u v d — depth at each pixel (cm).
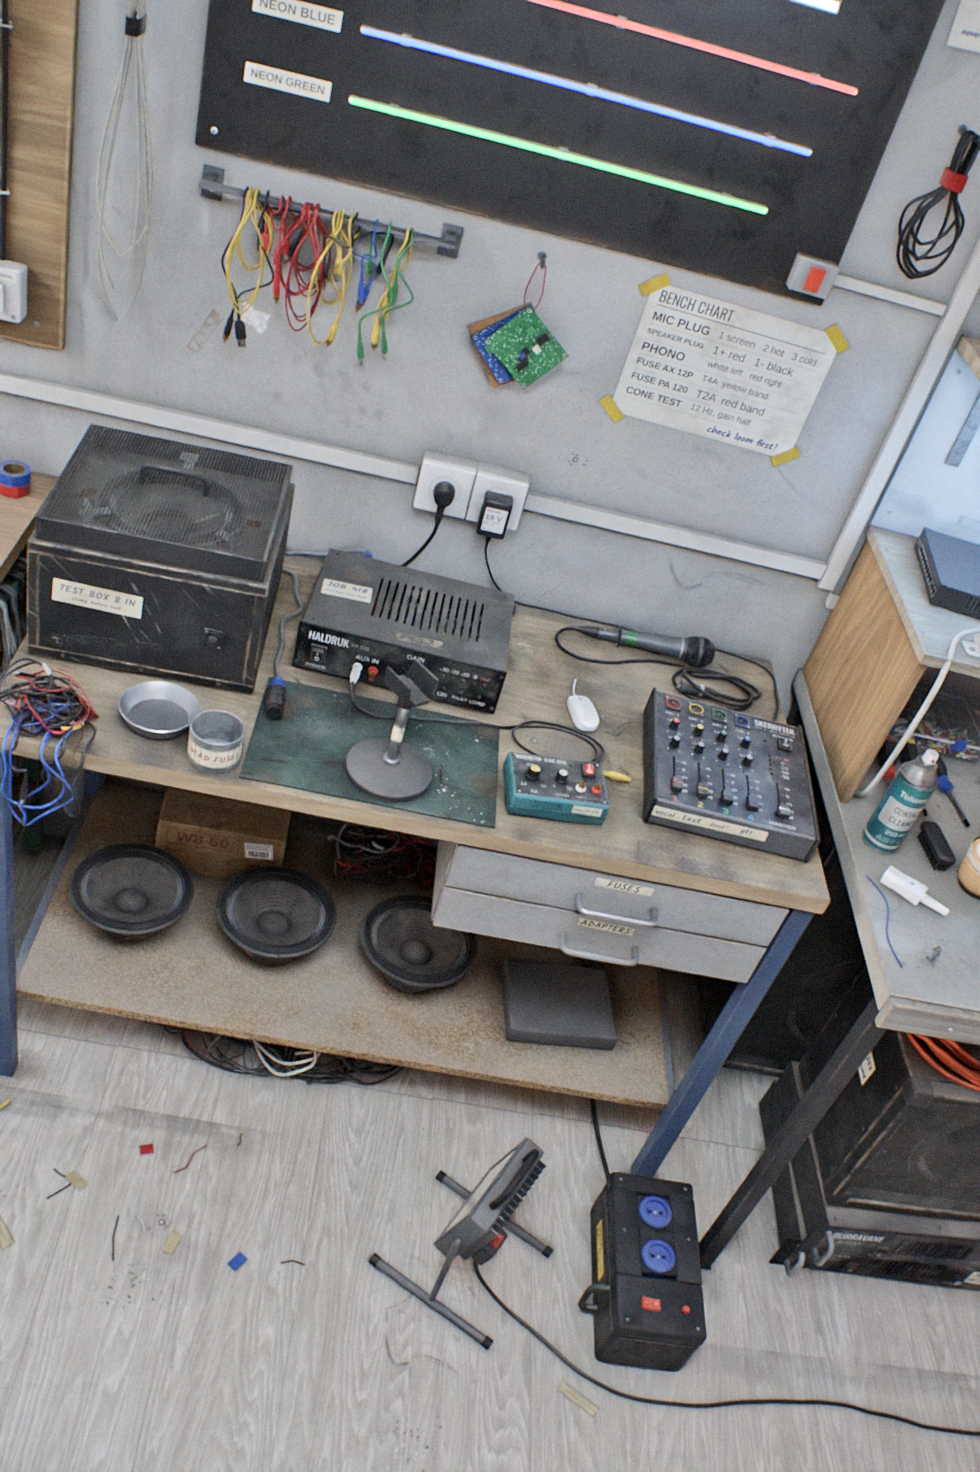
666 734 184.0
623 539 203.1
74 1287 183.6
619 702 195.9
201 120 162.2
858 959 227.4
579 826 170.7
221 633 167.7
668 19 152.6
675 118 160.2
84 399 188.3
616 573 207.3
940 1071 187.7
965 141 156.5
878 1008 162.3
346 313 180.2
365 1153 213.5
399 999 216.0
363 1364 185.4
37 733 157.9
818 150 162.0
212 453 181.8
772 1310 208.4
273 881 218.1
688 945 178.8
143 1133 206.1
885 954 165.6
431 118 159.9
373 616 182.8
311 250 174.4
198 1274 189.9
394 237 172.9
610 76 157.2
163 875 213.5
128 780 241.0
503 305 178.7
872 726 183.5
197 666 171.7
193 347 184.2
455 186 166.8
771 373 183.8
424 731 178.1
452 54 154.7
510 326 175.4
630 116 160.3
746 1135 235.8
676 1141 230.9
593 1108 231.1
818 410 187.4
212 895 223.8
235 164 167.1
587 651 205.0
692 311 178.2
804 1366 201.7
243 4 152.9
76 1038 216.9
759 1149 233.9
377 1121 219.0
